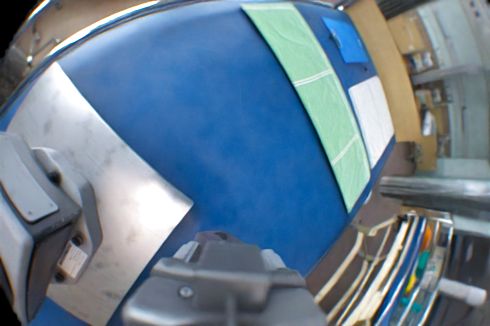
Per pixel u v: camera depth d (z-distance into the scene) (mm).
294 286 80
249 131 331
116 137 195
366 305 872
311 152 429
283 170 380
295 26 368
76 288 143
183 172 273
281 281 84
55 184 112
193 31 252
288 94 377
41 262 57
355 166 530
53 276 98
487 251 1266
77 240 128
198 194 287
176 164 266
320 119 422
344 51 513
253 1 309
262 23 313
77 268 128
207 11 257
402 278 827
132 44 198
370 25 582
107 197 192
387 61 658
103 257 183
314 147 435
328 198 480
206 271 53
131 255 211
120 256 200
